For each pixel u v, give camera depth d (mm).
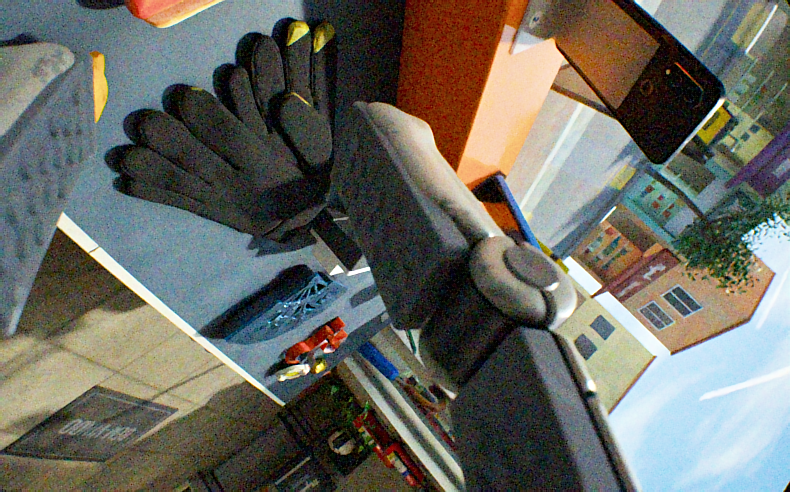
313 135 390
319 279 614
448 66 366
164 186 326
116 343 1376
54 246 929
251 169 357
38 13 189
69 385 1354
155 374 1722
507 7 283
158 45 250
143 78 260
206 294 503
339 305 871
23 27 188
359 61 384
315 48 327
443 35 349
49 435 1475
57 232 909
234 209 405
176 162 316
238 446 3773
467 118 385
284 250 550
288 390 1116
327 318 882
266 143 369
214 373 2137
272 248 527
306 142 391
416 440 2802
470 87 359
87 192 292
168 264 415
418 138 60
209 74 292
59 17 198
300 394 2686
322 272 675
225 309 561
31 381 1197
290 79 333
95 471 2033
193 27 257
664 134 273
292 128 364
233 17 271
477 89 354
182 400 2118
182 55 267
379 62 403
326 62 345
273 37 304
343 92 401
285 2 288
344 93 403
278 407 3641
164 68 265
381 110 62
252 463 3911
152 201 330
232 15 269
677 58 248
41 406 1321
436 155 59
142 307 1336
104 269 1099
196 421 2501
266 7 281
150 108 279
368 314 1083
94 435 1730
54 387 1302
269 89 327
